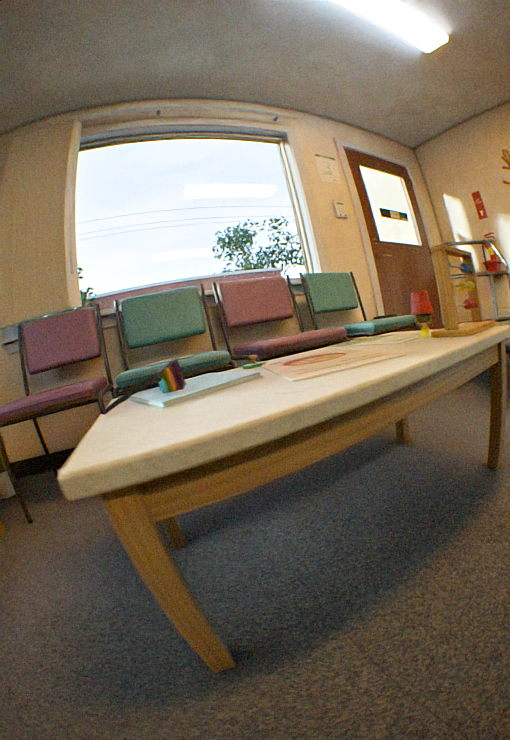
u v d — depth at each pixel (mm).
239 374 525
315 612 392
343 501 734
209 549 619
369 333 1339
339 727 153
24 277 1038
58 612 354
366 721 153
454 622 276
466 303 639
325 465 969
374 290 2112
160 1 409
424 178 2429
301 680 252
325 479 875
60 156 1008
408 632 295
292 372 469
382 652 272
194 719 176
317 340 1215
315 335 1210
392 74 1214
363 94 1516
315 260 1907
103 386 1087
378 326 1332
